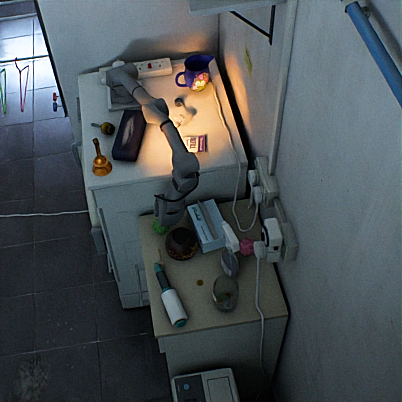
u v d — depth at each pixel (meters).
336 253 1.310
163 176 1.998
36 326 2.732
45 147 3.465
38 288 2.861
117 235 2.242
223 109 2.169
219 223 1.997
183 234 1.971
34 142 3.499
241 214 2.087
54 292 2.840
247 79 1.970
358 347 1.257
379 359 1.142
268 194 1.764
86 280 2.868
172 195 1.867
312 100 1.313
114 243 2.283
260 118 1.866
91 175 2.017
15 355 2.649
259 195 1.798
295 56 1.388
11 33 4.221
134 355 2.603
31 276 2.908
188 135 2.099
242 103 2.121
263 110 1.807
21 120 3.631
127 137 2.058
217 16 2.309
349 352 1.324
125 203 2.089
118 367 2.574
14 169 3.374
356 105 1.063
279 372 2.207
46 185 3.277
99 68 2.328
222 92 2.227
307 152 1.413
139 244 2.310
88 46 2.337
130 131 2.076
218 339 1.909
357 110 1.062
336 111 1.171
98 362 2.596
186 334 1.842
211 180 2.053
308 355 1.714
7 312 2.791
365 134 1.042
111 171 2.021
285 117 1.564
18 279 2.903
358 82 1.037
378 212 1.038
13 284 2.887
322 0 1.151
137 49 2.382
